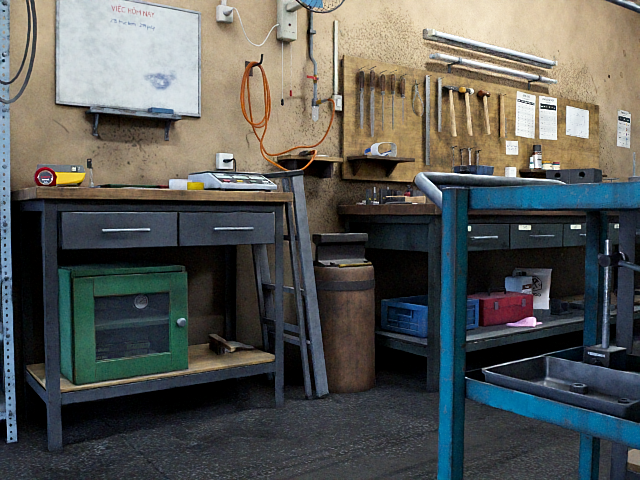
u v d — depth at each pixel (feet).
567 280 15.235
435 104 12.222
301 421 8.050
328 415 8.297
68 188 6.802
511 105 13.570
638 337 13.496
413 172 11.947
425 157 12.116
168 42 9.121
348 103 10.987
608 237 11.923
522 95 13.777
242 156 9.949
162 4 9.036
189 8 9.328
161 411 8.418
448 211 3.192
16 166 8.037
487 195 3.113
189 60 9.323
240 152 9.925
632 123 16.783
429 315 9.380
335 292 9.311
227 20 9.573
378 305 11.714
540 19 14.259
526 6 13.947
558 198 2.785
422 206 9.309
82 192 6.891
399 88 11.664
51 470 6.389
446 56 12.107
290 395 9.222
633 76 16.746
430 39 12.144
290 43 10.381
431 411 8.459
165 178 9.225
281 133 10.349
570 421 2.756
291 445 7.199
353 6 11.111
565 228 11.073
